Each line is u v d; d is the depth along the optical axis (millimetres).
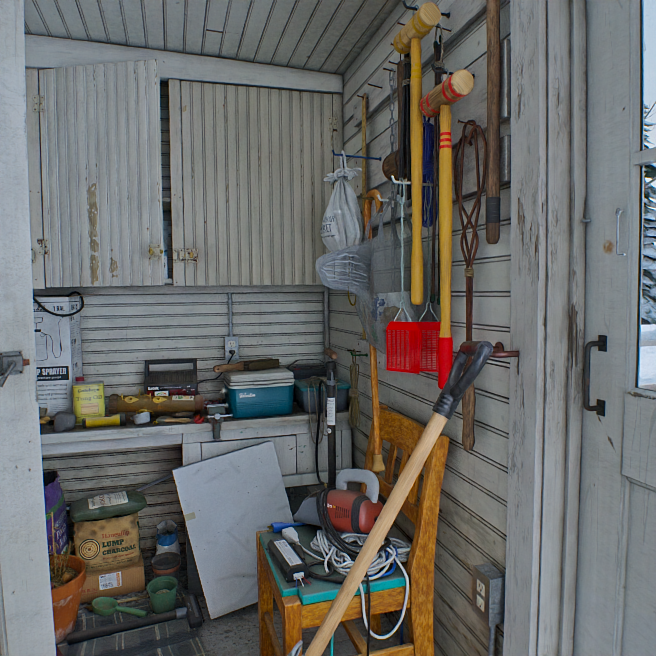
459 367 1182
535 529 1104
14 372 1133
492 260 1256
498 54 1145
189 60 2093
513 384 1158
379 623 1868
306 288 2564
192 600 2025
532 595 1113
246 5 1736
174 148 2110
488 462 1300
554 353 1082
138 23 1858
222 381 2502
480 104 1243
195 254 2146
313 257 2300
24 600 1163
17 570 1152
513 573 1173
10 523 1141
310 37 1949
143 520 2437
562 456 1104
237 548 2022
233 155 2177
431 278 1394
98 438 1957
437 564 1570
